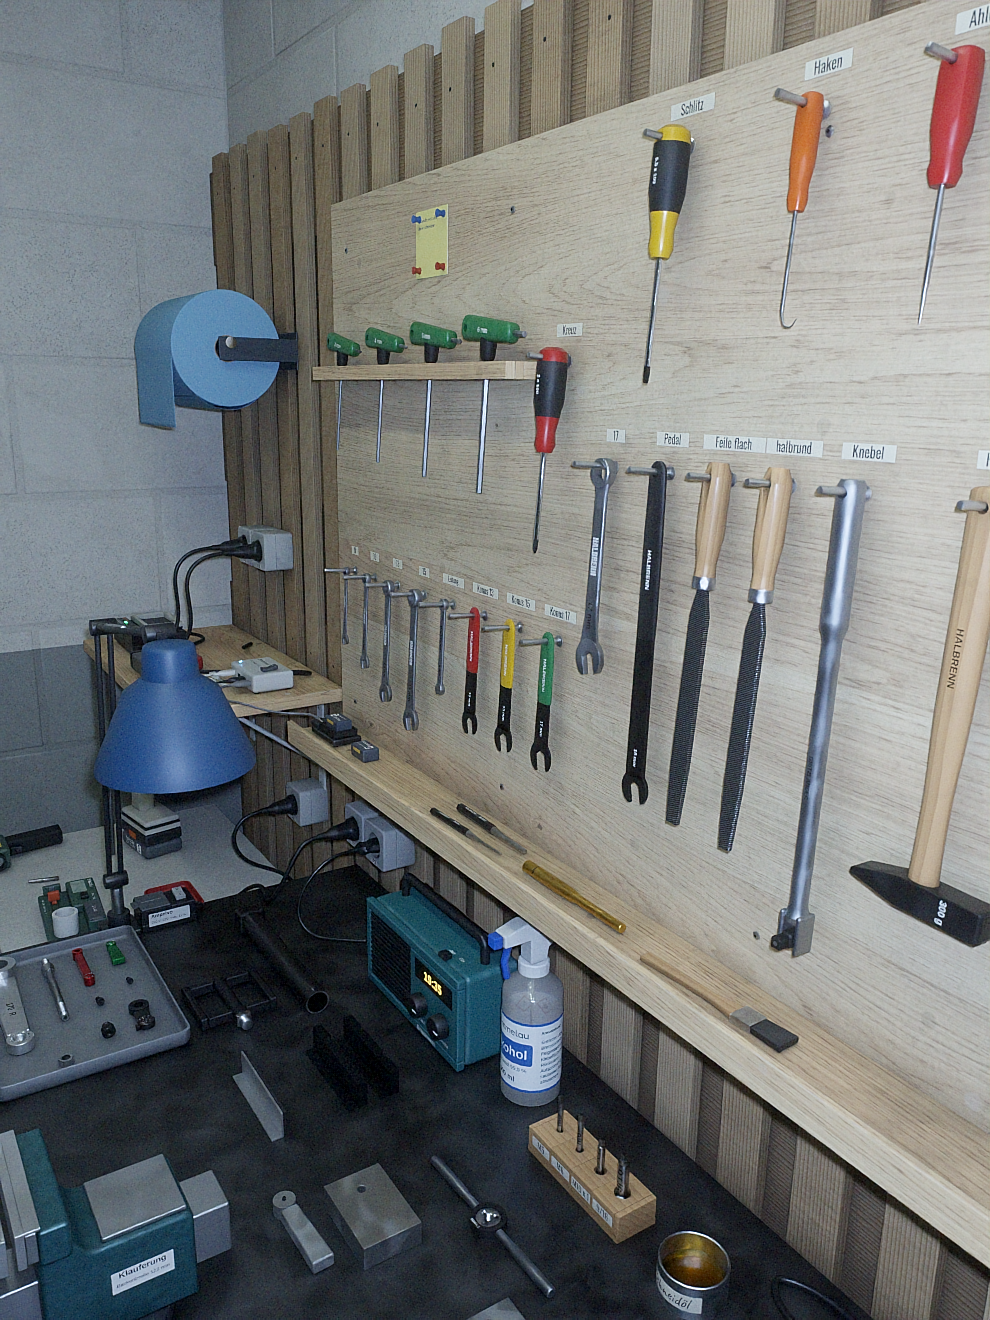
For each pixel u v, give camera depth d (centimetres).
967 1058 74.2
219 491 212.6
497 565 118.9
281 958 138.9
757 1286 92.4
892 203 70.7
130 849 196.1
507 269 109.8
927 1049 77.1
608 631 103.0
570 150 98.6
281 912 157.2
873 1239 91.2
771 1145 100.7
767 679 85.9
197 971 140.8
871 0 74.3
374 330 130.4
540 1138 106.2
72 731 207.1
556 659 111.3
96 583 203.1
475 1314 89.1
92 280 190.5
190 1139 109.3
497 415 114.9
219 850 196.3
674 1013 87.2
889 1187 70.0
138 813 194.2
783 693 84.6
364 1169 102.2
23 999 133.2
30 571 196.0
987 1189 68.3
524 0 116.5
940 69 64.0
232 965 142.5
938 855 70.9
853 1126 72.0
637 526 97.3
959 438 68.7
